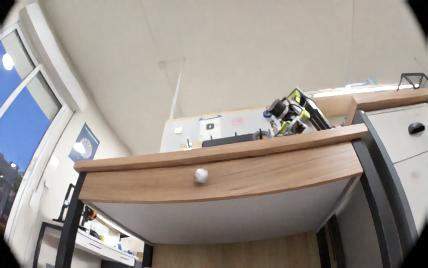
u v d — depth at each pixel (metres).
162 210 0.546
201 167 0.526
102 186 0.543
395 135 0.441
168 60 2.345
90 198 0.519
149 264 0.839
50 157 1.766
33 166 1.526
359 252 0.526
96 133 2.740
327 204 0.549
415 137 0.408
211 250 0.880
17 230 1.089
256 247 0.846
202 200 0.471
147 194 0.499
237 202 0.497
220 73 2.479
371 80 1.177
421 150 0.373
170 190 0.496
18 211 1.182
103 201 0.515
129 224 0.678
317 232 0.781
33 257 1.149
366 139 0.497
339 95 1.130
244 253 0.838
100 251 1.604
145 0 1.797
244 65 2.391
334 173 0.425
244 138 0.569
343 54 2.163
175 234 0.731
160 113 2.948
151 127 3.153
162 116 2.989
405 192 0.326
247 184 0.465
